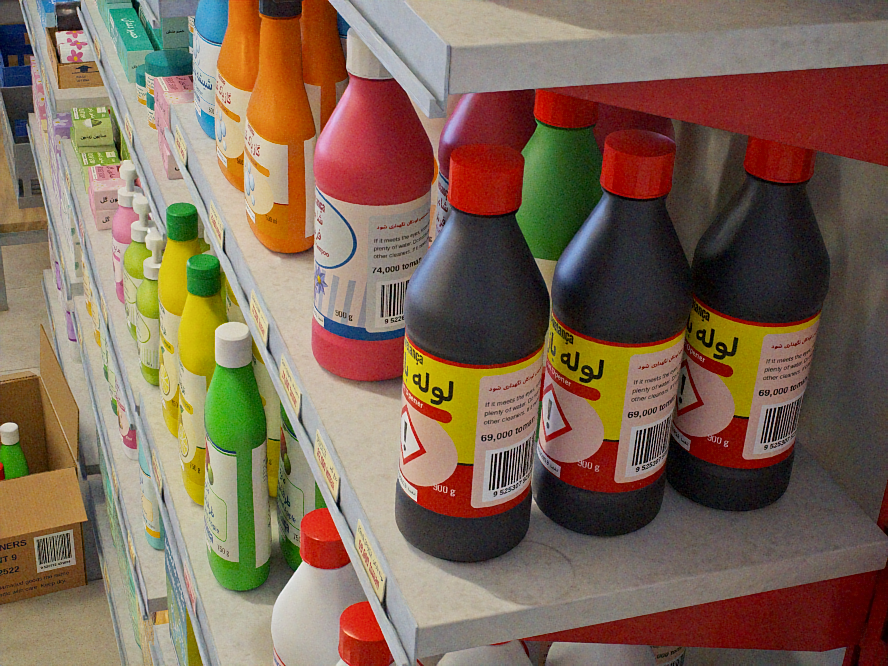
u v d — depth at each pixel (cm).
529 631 88.5
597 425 89.3
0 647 261.0
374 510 95.0
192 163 144.8
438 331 82.8
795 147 85.9
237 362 131.2
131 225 184.4
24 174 360.4
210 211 136.4
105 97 251.0
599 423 89.2
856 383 102.0
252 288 121.9
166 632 186.8
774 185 87.3
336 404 105.8
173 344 156.3
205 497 140.0
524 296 82.8
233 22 130.8
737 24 73.3
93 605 272.0
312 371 109.5
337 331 106.6
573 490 92.2
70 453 267.0
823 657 110.4
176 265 153.2
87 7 228.5
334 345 107.1
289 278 122.2
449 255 82.4
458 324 82.2
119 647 245.4
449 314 82.2
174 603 176.3
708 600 92.2
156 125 178.7
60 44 252.9
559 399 90.2
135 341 190.3
